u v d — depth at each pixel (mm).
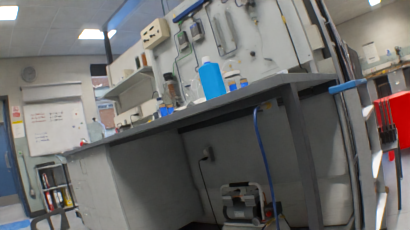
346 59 2557
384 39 5869
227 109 949
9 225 2878
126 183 1676
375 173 757
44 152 3837
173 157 2003
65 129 4215
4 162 5109
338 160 1231
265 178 1585
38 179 3474
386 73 5461
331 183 1295
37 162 3717
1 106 5340
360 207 1113
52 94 4112
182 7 1728
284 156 1478
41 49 3959
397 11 5387
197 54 1674
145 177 1789
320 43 1240
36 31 3331
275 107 845
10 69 3718
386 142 1263
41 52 4068
